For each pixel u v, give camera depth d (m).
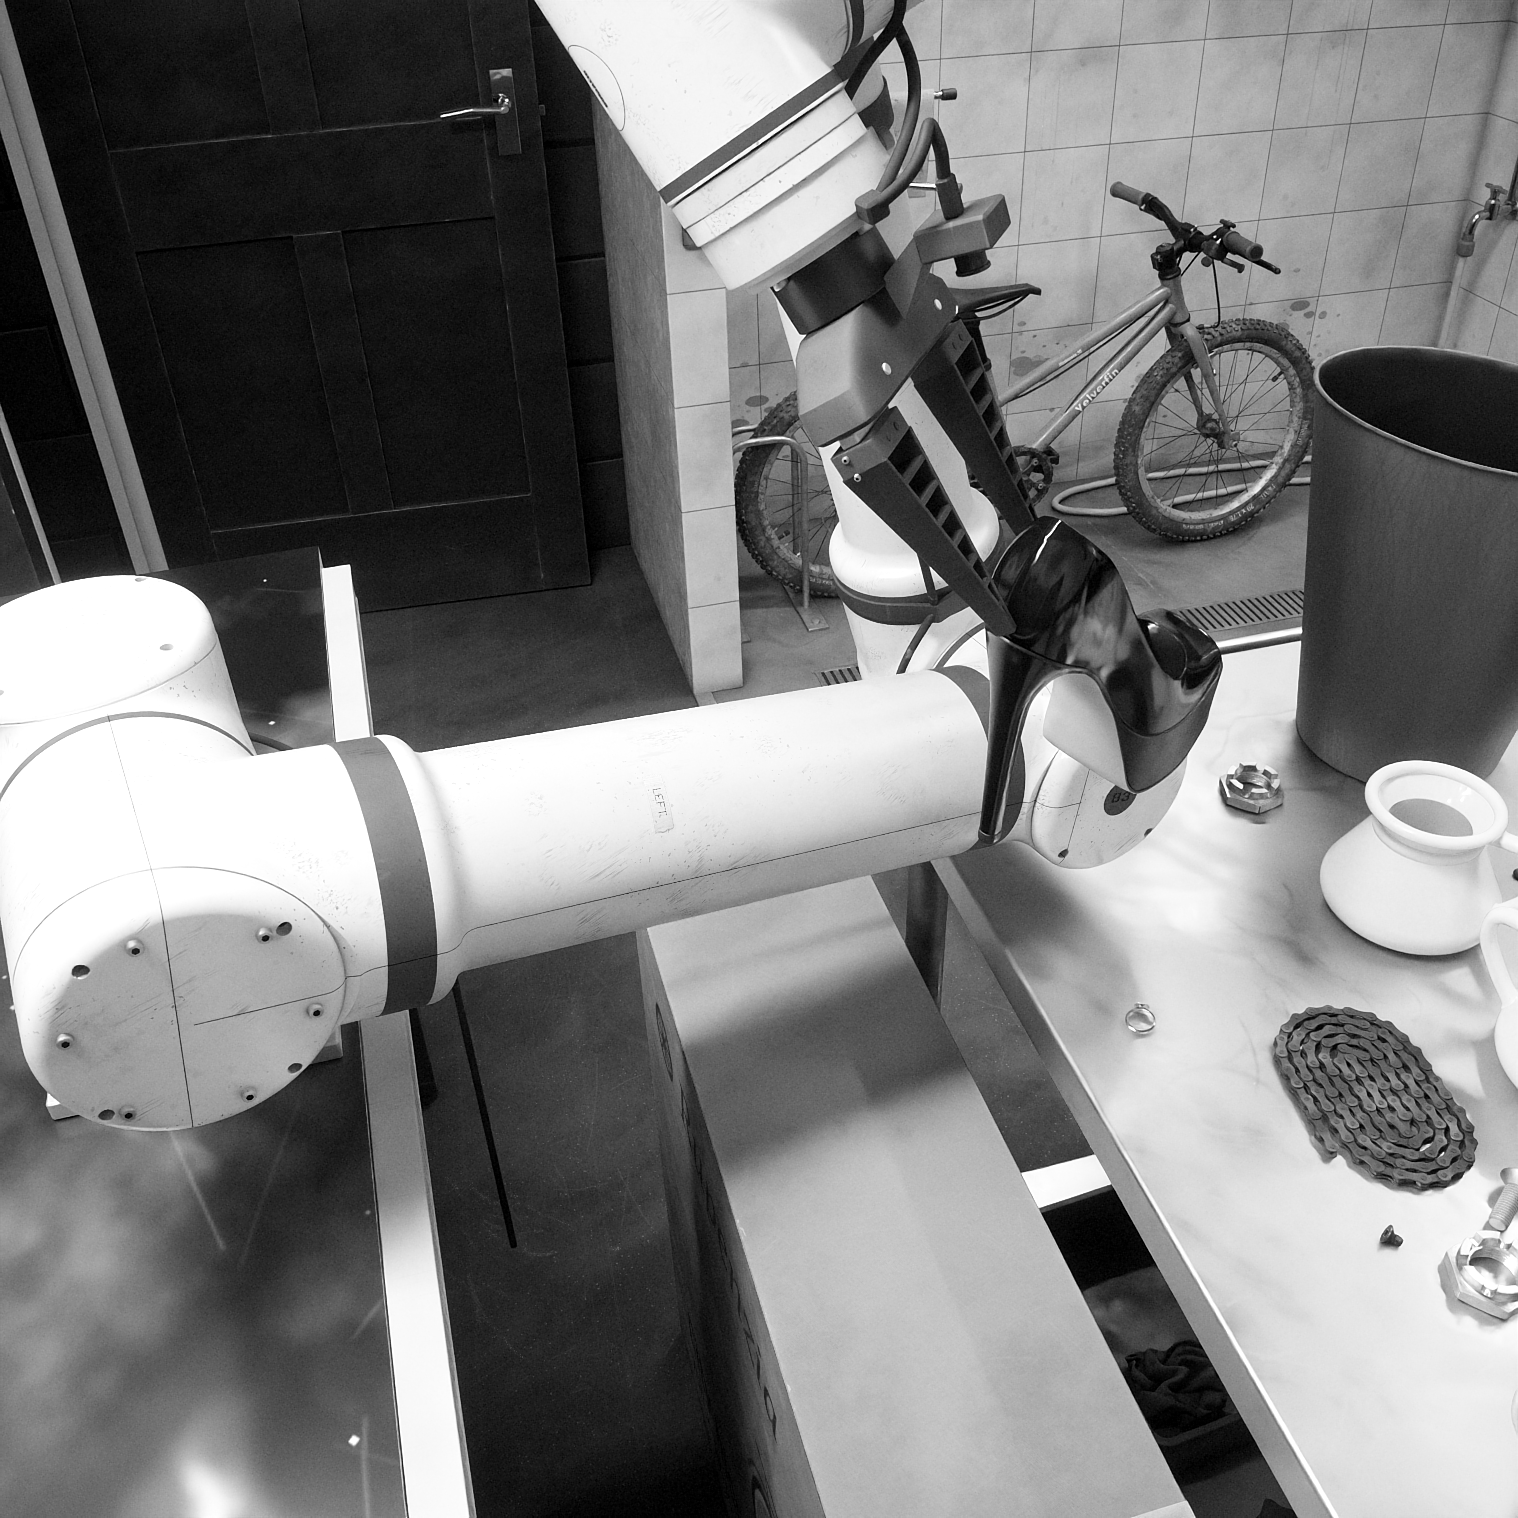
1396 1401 0.749
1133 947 1.031
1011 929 1.051
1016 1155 1.937
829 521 3.430
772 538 3.009
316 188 2.623
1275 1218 0.844
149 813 0.722
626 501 3.301
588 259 2.965
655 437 2.749
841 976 1.185
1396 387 1.164
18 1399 0.775
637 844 0.834
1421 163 3.315
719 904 0.894
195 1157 0.907
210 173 2.573
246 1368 0.788
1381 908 1.004
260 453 2.907
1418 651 1.078
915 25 2.854
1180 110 3.095
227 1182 0.891
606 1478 1.596
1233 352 3.479
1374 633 1.097
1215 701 1.276
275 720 1.302
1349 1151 0.878
